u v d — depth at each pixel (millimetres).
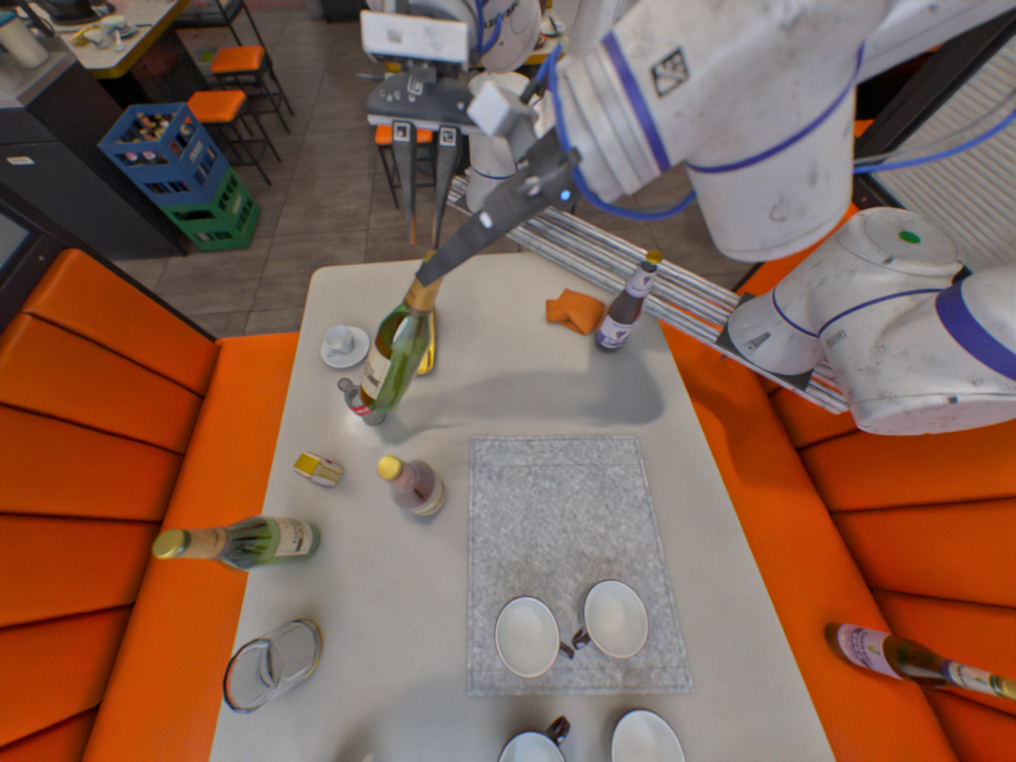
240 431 1016
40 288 725
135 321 889
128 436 865
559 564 588
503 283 901
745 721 494
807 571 827
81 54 1615
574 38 631
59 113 1412
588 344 807
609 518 622
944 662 577
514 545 602
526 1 402
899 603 774
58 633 684
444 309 861
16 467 642
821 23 171
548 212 994
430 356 781
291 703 509
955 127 657
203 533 391
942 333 415
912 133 717
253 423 1028
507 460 674
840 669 738
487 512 629
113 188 1606
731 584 575
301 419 724
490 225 270
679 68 191
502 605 561
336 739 490
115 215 1716
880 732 690
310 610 564
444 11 301
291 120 2733
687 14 182
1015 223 595
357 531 620
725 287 1852
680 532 613
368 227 2116
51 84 1393
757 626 547
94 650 741
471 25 322
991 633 627
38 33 1587
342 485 659
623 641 514
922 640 731
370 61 3229
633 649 490
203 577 836
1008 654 607
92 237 1814
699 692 510
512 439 694
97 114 1561
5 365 647
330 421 721
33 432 673
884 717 701
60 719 684
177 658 760
